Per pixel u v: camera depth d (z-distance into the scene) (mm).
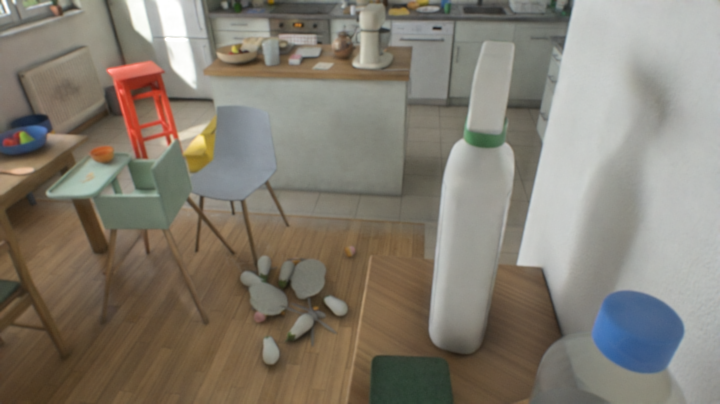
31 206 3325
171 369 2142
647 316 191
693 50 261
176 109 4862
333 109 3072
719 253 230
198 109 4853
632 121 331
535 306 480
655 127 298
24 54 3740
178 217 3182
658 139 294
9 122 3637
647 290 297
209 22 4603
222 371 2129
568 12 4221
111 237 2230
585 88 428
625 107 343
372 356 430
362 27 2832
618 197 346
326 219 3138
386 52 3156
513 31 4309
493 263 374
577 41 457
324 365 2149
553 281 491
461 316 403
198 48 4705
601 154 383
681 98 271
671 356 186
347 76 2906
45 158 2335
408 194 3390
